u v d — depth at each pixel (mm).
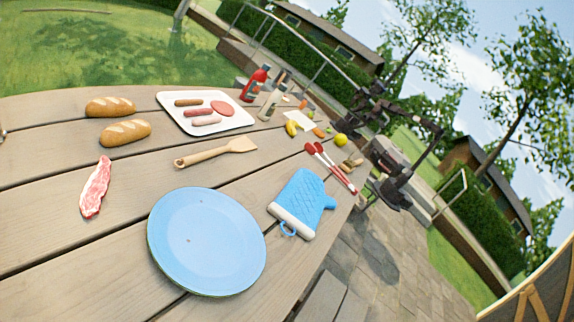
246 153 650
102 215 261
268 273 381
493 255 4414
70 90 360
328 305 714
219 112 718
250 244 393
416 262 2264
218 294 271
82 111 357
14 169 159
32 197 173
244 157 629
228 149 588
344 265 1593
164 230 308
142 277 239
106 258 220
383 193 1028
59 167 245
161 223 311
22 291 78
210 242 349
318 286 770
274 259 416
